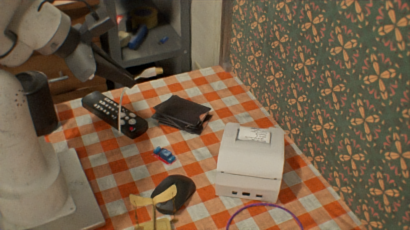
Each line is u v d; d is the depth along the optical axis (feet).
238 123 2.849
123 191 2.639
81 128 3.058
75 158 2.778
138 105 3.270
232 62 3.595
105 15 2.297
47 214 2.362
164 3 6.016
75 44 2.318
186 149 2.931
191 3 5.033
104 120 3.098
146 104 3.281
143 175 2.743
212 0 4.355
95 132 3.031
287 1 2.608
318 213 2.551
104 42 5.437
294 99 2.849
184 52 5.398
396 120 2.022
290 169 2.817
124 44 5.330
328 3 2.257
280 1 2.680
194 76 3.574
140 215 2.508
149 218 2.494
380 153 2.193
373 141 2.221
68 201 2.492
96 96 3.217
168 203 2.494
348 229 2.464
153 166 2.804
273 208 2.573
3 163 2.114
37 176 2.271
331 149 2.603
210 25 4.579
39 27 2.116
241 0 3.151
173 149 2.927
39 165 2.261
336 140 2.531
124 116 3.045
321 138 2.674
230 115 3.212
